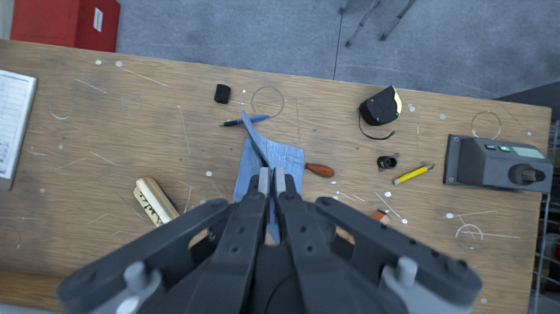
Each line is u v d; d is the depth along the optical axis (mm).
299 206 91
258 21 1441
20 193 518
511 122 500
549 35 1407
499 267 497
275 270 60
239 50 1441
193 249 91
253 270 60
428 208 501
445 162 500
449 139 497
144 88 516
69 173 517
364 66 1426
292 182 124
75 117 518
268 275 59
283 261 63
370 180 504
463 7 1419
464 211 500
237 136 511
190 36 1448
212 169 511
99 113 517
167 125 514
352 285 56
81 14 1183
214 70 514
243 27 1442
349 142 506
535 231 497
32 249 516
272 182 132
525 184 412
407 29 1424
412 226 501
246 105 511
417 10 1424
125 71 517
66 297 52
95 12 1267
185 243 76
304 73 1432
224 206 91
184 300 52
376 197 504
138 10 1456
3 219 518
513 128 500
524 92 596
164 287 72
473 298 54
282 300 52
